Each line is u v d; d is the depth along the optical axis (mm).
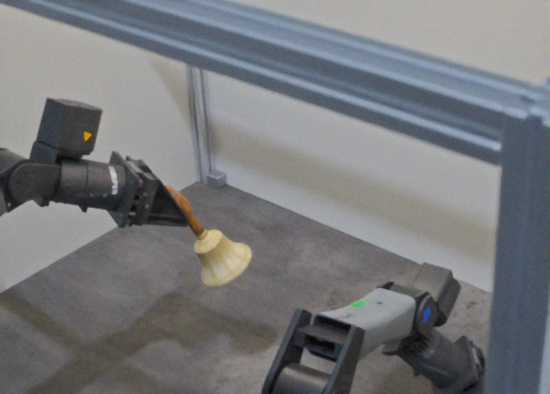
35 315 1845
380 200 1913
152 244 2021
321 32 520
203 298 1862
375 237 1963
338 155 1939
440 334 1450
